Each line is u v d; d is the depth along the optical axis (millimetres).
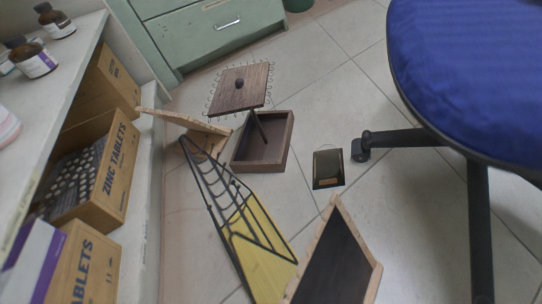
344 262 488
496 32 432
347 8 1493
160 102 1009
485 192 564
